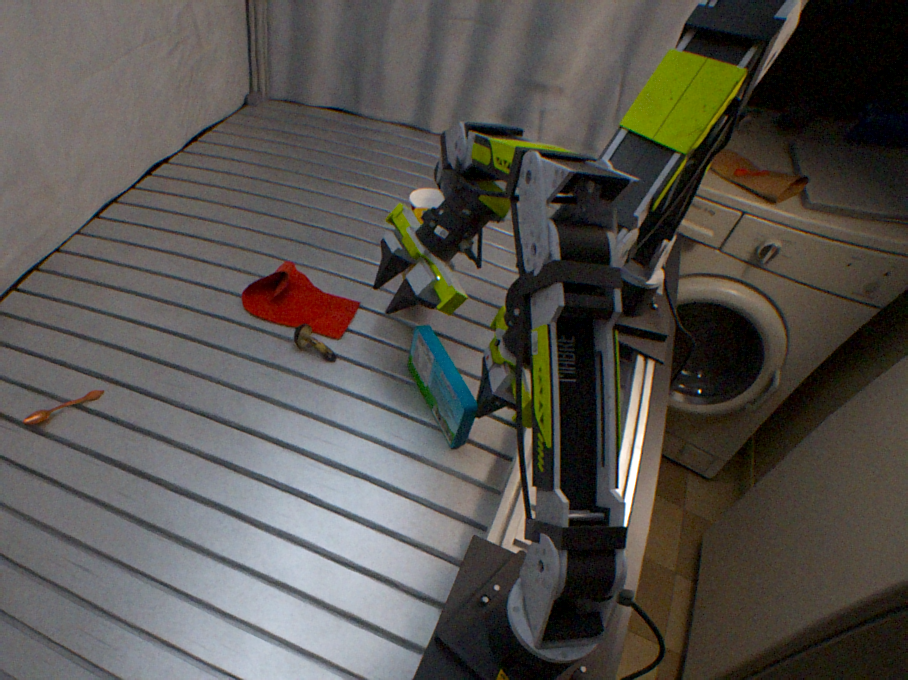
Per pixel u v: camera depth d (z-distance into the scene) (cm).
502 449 73.8
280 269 82.5
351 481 71.9
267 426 75.6
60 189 87.5
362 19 97.5
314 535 68.9
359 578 66.6
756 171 105.3
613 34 82.8
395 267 72.1
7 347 85.4
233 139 110.6
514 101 98.8
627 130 43.4
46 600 66.1
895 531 78.5
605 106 91.4
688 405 147.2
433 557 67.5
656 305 79.1
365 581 66.4
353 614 64.8
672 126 41.6
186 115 105.6
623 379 79.6
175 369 81.8
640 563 67.2
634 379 75.6
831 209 98.0
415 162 106.2
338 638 63.7
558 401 44.0
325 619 64.7
